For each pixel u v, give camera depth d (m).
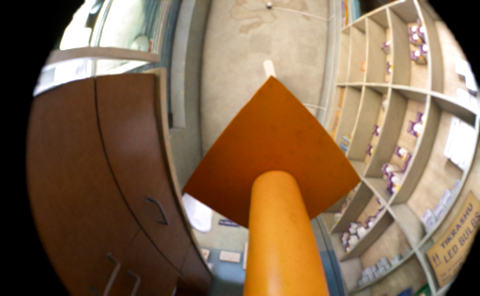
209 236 1.306
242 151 0.273
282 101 0.228
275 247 0.141
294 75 1.934
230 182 0.308
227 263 1.062
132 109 0.210
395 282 0.335
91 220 0.105
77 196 0.084
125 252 0.173
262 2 1.320
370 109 0.833
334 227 1.039
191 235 0.548
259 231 0.173
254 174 0.297
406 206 0.499
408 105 0.520
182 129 1.769
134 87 0.197
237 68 1.911
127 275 0.148
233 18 1.486
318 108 2.158
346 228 1.061
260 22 1.526
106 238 0.130
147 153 0.285
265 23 1.533
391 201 0.510
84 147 0.103
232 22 1.524
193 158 2.225
